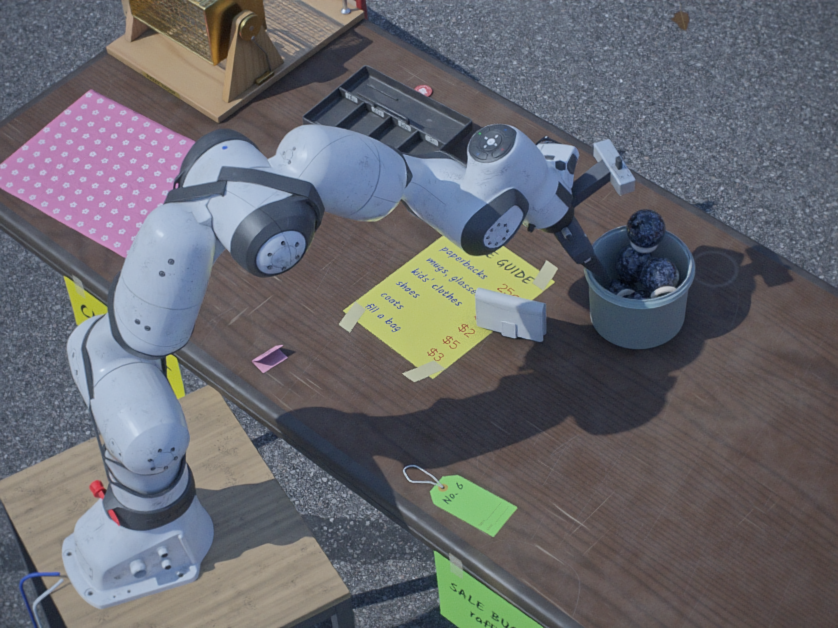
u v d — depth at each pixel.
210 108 3.289
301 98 3.316
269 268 2.342
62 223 3.146
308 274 3.035
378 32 3.423
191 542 2.705
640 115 4.316
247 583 2.718
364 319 2.964
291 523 2.784
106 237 3.117
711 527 2.665
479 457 2.772
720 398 2.818
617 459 2.755
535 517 2.695
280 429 2.851
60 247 3.109
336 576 2.717
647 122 4.299
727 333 2.901
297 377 2.894
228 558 2.749
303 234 2.343
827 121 4.268
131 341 2.418
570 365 2.878
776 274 2.976
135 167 3.224
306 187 2.355
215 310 2.996
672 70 4.412
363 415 2.838
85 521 2.715
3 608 3.525
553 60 4.459
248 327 2.968
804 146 4.218
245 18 3.208
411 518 2.712
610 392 2.838
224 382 2.902
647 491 2.713
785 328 2.901
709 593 2.592
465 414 2.827
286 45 3.389
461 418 2.823
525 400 2.838
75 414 3.828
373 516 3.618
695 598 2.588
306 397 2.867
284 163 2.387
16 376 3.905
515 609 2.635
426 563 3.539
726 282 2.971
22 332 3.986
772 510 2.677
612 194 3.114
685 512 2.685
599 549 2.652
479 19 4.574
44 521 2.811
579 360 2.883
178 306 2.387
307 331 2.955
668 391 2.833
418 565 3.537
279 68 3.348
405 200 2.683
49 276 4.089
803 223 4.061
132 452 2.439
